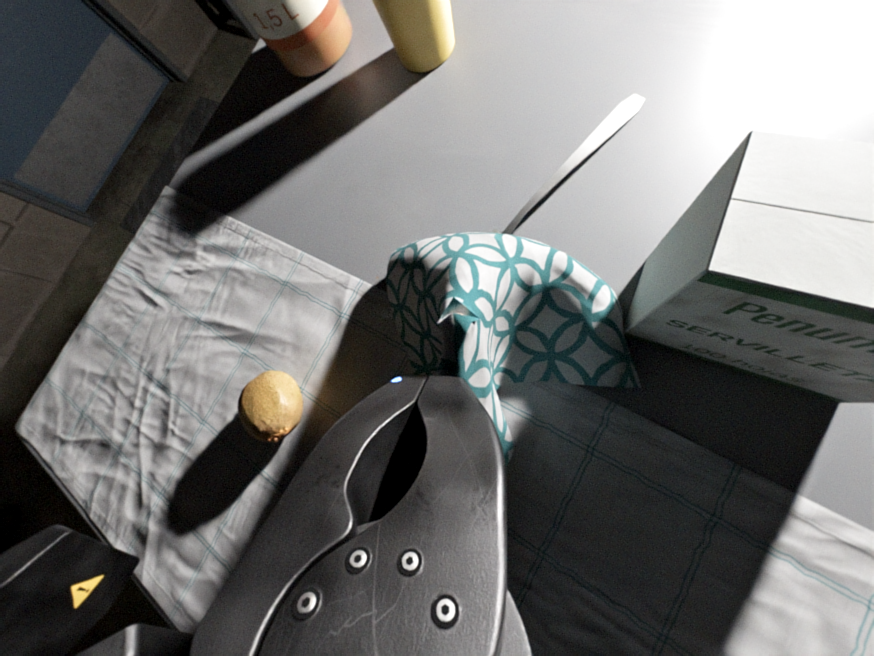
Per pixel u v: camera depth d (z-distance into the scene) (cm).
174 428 31.4
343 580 7.3
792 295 11.3
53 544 16.9
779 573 18.3
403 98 33.2
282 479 27.3
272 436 24.8
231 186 36.9
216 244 35.3
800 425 19.6
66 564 17.6
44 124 144.9
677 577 19.4
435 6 28.0
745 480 19.6
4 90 132.9
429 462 9.9
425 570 7.4
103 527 31.0
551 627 20.5
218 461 29.3
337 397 27.7
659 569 19.7
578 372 21.9
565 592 20.7
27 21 130.8
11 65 131.9
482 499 8.7
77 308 153.9
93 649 13.8
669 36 27.2
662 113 25.9
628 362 21.1
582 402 22.8
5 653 16.5
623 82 27.4
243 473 28.4
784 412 19.9
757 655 17.9
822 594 17.7
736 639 18.2
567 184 26.7
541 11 31.1
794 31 24.7
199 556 27.8
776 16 25.3
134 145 170.6
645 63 27.2
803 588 18.0
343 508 8.8
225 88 161.3
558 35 30.0
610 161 26.2
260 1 30.0
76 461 33.7
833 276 10.9
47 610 17.3
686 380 21.6
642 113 26.3
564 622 20.3
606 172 26.1
